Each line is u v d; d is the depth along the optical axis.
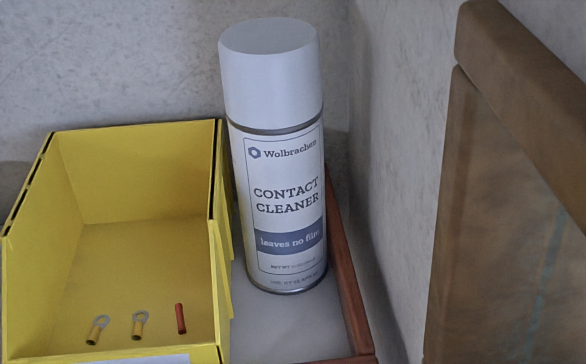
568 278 0.262
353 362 0.393
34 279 0.447
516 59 0.170
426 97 0.299
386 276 0.451
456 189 0.231
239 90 0.391
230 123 0.419
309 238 0.464
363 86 0.464
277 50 0.377
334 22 0.502
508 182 0.229
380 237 0.459
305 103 0.399
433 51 0.281
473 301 0.265
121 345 0.453
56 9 0.474
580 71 0.158
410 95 0.329
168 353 0.395
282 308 0.479
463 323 0.272
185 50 0.503
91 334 0.454
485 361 0.290
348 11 0.495
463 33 0.204
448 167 0.235
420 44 0.300
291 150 0.413
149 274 0.511
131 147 0.524
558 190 0.150
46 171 0.484
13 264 0.414
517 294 0.265
